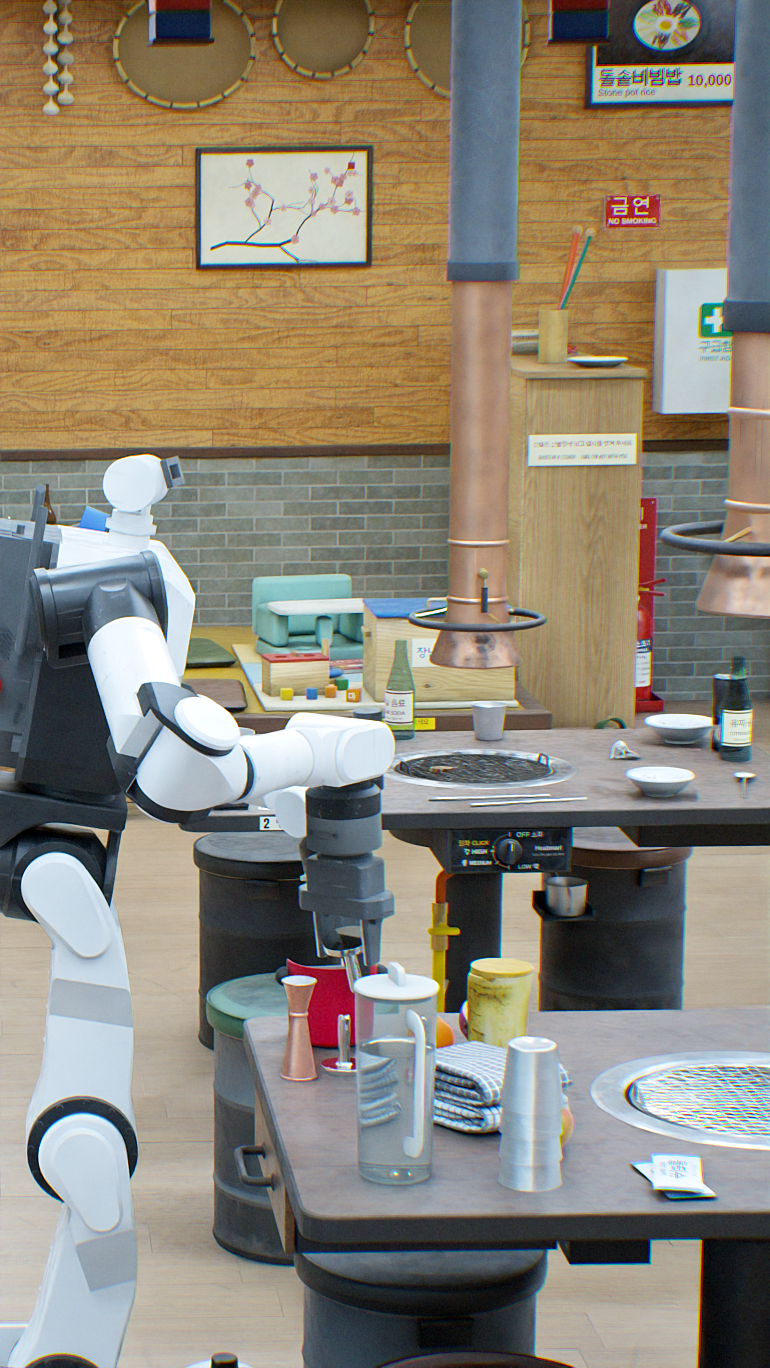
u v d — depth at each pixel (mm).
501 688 8661
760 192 3308
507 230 5379
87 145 10101
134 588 3333
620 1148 3379
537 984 6749
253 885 6119
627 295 10202
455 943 5644
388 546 10367
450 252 5427
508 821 5232
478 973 3670
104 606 3309
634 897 6191
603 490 9047
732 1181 3261
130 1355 4620
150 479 3516
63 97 9984
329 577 9650
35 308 10205
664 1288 4868
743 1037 3814
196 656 9468
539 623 5489
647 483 10325
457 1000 5661
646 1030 3852
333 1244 3384
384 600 8859
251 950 6158
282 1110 3537
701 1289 3605
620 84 10056
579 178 10127
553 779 5492
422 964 6936
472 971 3683
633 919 6199
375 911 3353
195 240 10158
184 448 10291
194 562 10375
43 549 3496
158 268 10182
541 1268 3804
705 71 10049
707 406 10125
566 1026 3876
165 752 3159
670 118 10089
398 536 10359
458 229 5394
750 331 3338
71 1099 3660
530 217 10151
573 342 10232
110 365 10244
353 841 3342
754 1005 6547
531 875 7823
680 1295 4836
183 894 7667
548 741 5885
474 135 5342
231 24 10012
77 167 10120
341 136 10098
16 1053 6261
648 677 10278
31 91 10066
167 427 10284
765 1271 3541
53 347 10231
